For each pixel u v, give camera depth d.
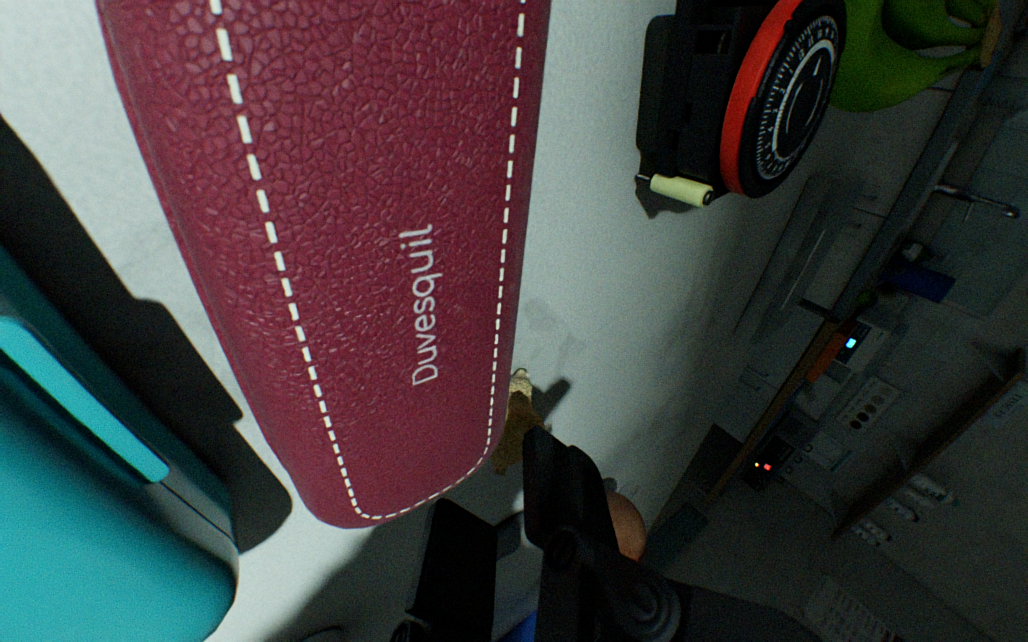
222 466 0.110
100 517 0.058
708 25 0.103
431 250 0.066
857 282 1.117
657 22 0.118
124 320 0.077
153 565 0.067
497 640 0.496
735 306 0.339
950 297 1.318
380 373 0.073
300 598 0.169
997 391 1.123
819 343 1.269
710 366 0.394
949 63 0.169
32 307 0.058
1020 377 1.059
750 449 1.640
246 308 0.055
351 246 0.057
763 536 1.889
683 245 0.215
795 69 0.102
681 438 0.499
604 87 0.123
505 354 0.097
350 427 0.076
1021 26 0.811
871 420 1.674
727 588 1.683
